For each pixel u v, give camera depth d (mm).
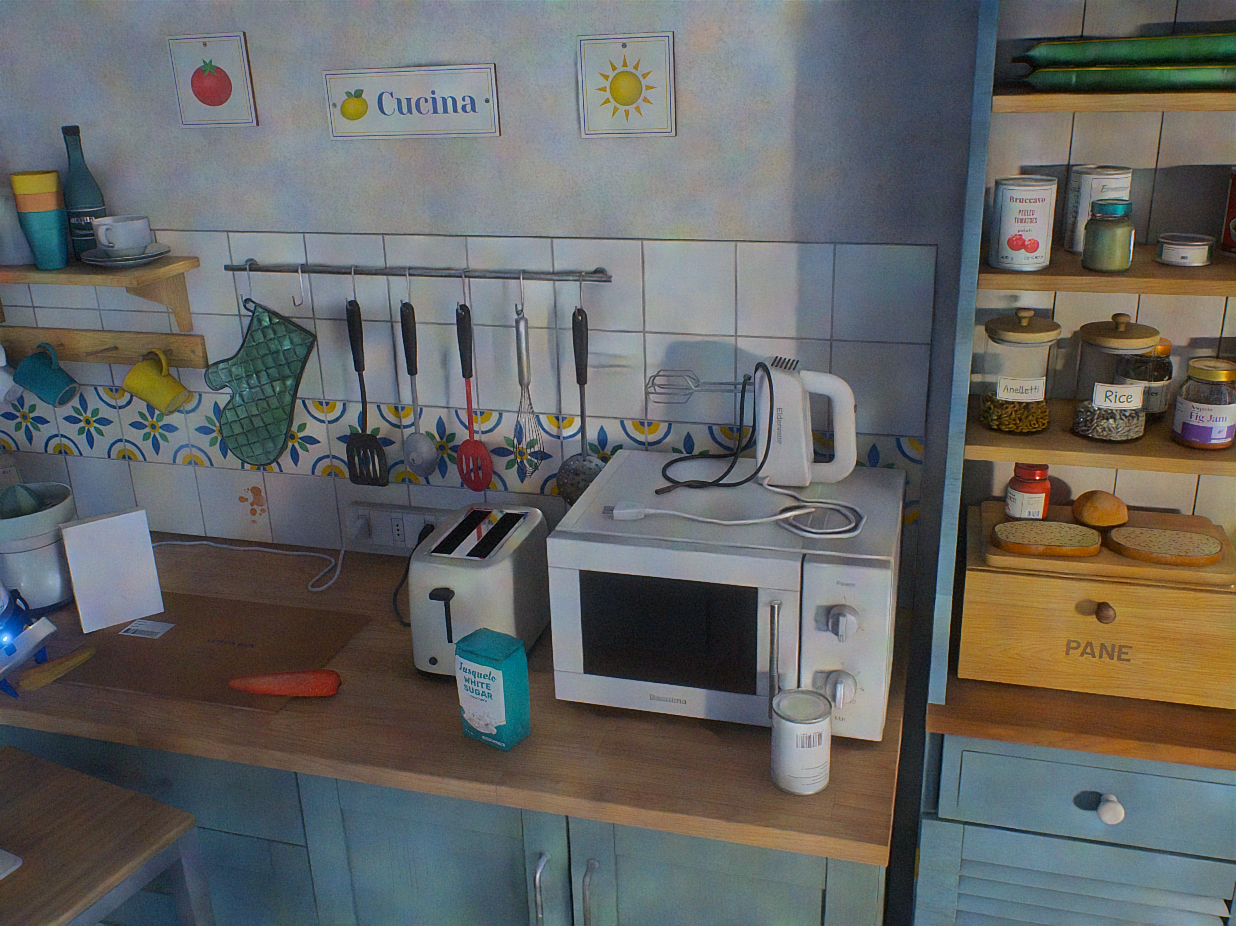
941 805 1630
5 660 1484
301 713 1678
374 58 1855
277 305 2052
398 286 1973
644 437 1942
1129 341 1478
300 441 2137
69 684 1772
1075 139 1593
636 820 1460
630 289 1860
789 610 1512
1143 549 1558
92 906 1367
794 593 1502
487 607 1684
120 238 1946
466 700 1580
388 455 2094
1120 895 1603
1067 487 1762
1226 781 1500
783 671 1546
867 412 1822
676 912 1527
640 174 1801
